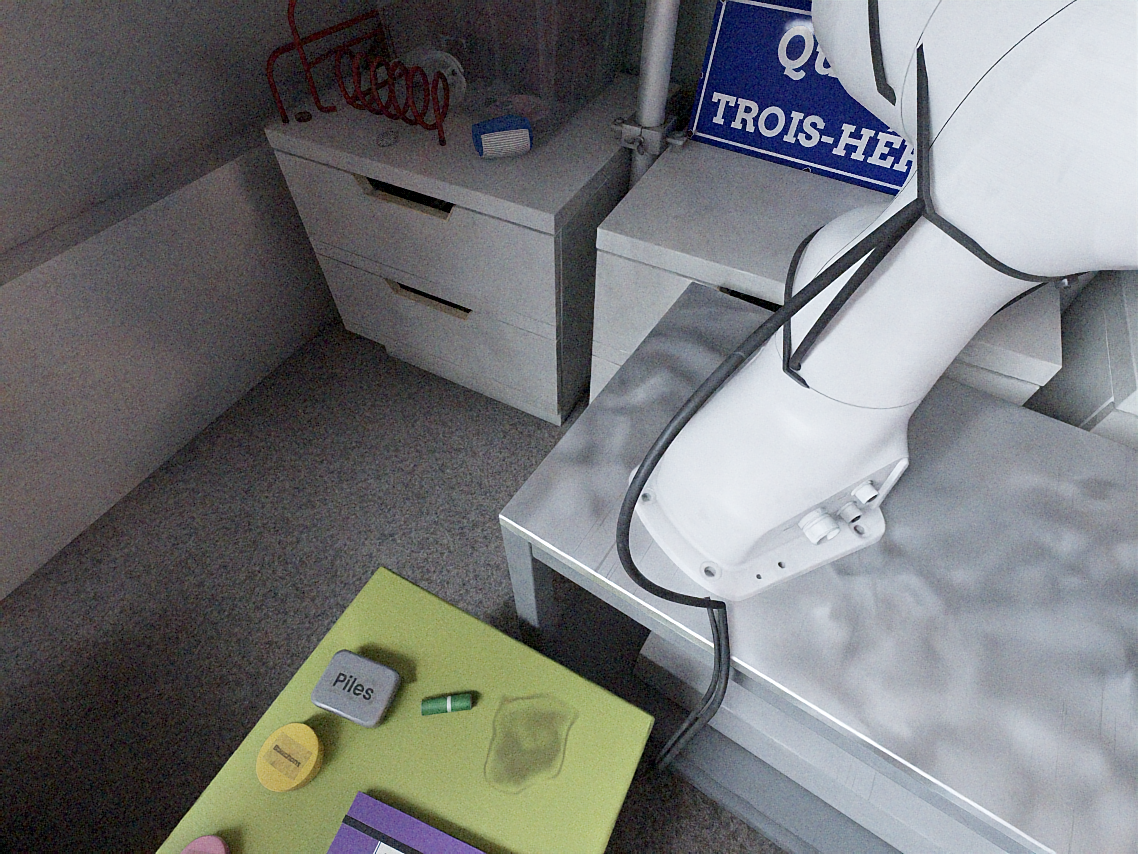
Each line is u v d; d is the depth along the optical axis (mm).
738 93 845
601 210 927
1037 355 614
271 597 1019
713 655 425
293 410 1291
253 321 1268
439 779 529
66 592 1021
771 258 720
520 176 843
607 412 547
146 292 1039
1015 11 206
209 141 1108
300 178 982
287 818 509
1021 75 204
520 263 876
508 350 1048
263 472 1186
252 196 1156
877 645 412
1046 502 488
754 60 813
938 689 394
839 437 388
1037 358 611
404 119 921
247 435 1246
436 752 542
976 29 219
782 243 741
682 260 733
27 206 866
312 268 1362
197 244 1091
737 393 433
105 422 1060
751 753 739
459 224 879
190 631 980
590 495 489
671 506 460
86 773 848
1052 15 195
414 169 853
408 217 922
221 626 986
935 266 271
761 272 702
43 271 889
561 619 862
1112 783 359
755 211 788
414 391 1330
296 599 1017
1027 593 437
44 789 835
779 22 776
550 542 461
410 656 597
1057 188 204
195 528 1103
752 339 239
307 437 1244
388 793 521
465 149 894
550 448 1230
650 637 732
